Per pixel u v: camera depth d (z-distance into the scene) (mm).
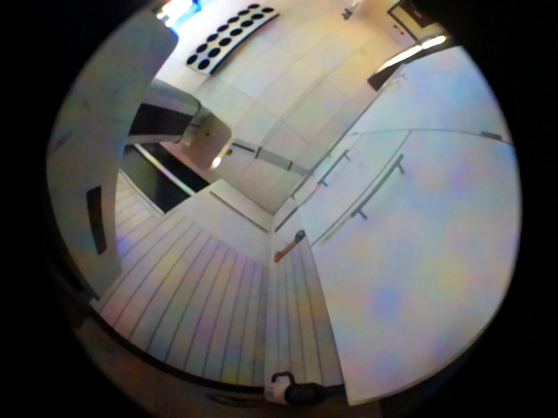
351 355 101
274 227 2374
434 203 125
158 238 853
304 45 1464
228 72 1697
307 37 1360
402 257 139
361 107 1976
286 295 1029
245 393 341
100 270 89
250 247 1655
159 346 323
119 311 277
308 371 404
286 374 322
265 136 2218
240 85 1836
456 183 93
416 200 159
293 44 1460
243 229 1841
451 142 107
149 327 368
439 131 137
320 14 963
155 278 629
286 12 988
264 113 2081
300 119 2131
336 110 2040
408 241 143
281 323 833
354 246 232
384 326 100
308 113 2084
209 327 648
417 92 225
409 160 203
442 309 52
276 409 137
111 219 104
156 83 235
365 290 160
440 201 116
